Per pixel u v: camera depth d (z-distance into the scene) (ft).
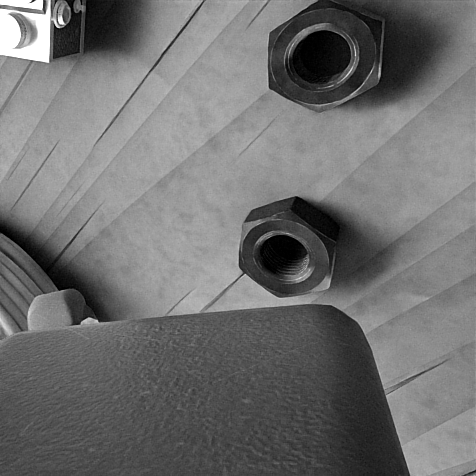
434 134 0.617
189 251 0.798
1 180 0.920
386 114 0.631
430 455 0.731
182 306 0.832
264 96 0.684
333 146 0.666
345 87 0.581
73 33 0.732
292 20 0.585
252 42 0.671
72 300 0.498
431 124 0.616
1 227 0.952
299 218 0.650
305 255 0.722
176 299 0.833
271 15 0.653
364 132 0.647
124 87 0.766
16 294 0.818
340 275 0.710
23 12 0.687
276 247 0.736
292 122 0.678
